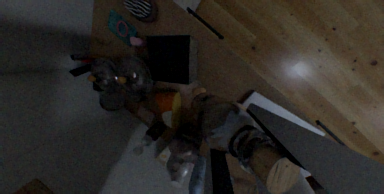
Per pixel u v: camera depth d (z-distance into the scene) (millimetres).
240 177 374
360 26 606
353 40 639
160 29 252
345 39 649
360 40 629
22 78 287
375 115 746
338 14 617
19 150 204
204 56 245
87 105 347
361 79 697
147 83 259
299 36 716
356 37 630
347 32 634
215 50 232
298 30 706
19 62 279
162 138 426
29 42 271
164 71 211
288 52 771
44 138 238
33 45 281
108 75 284
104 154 287
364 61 659
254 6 728
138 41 218
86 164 252
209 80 265
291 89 859
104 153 288
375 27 587
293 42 739
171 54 192
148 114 379
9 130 213
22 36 255
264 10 720
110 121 357
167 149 333
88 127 307
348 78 718
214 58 240
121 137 343
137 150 274
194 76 239
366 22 592
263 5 711
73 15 309
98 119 338
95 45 339
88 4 319
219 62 240
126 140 346
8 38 238
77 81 382
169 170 361
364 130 805
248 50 847
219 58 237
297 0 651
